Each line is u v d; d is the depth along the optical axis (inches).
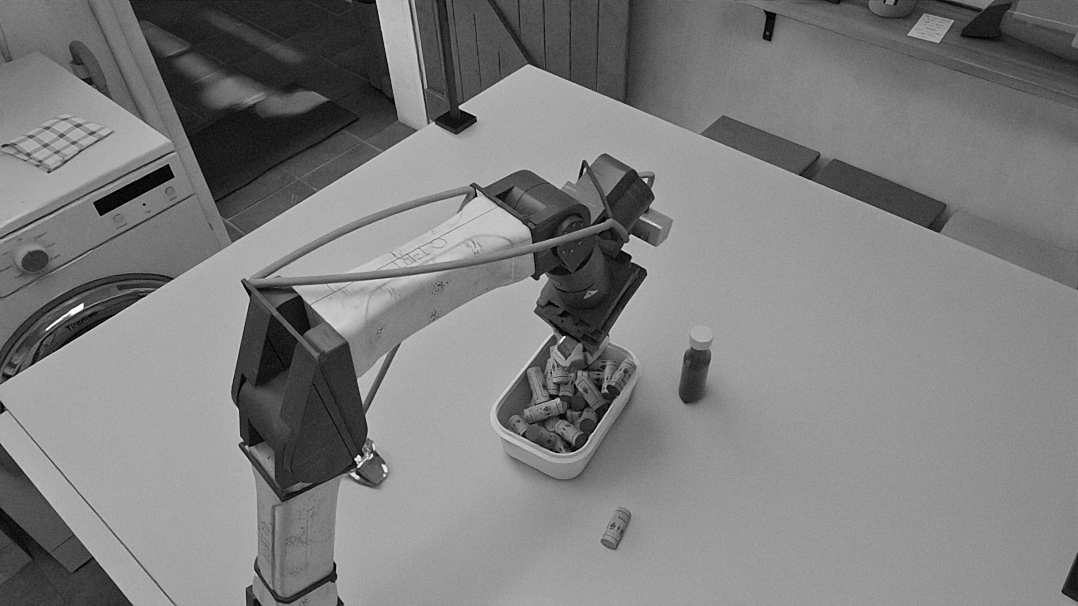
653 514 36.04
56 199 51.89
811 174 76.66
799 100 75.85
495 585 33.88
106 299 56.40
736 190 52.58
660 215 30.87
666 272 47.22
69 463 38.78
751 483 37.04
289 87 124.73
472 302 45.86
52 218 52.17
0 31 63.94
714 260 47.85
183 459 38.78
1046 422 39.02
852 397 40.39
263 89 125.38
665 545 34.97
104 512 36.83
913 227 49.51
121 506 37.03
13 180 53.28
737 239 49.14
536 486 37.22
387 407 40.69
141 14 145.17
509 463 38.14
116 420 40.55
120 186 54.77
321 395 20.33
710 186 52.96
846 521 35.56
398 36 105.57
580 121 58.86
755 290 45.97
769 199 51.83
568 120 59.00
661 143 56.60
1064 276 62.72
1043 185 65.09
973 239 66.06
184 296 46.82
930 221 67.84
